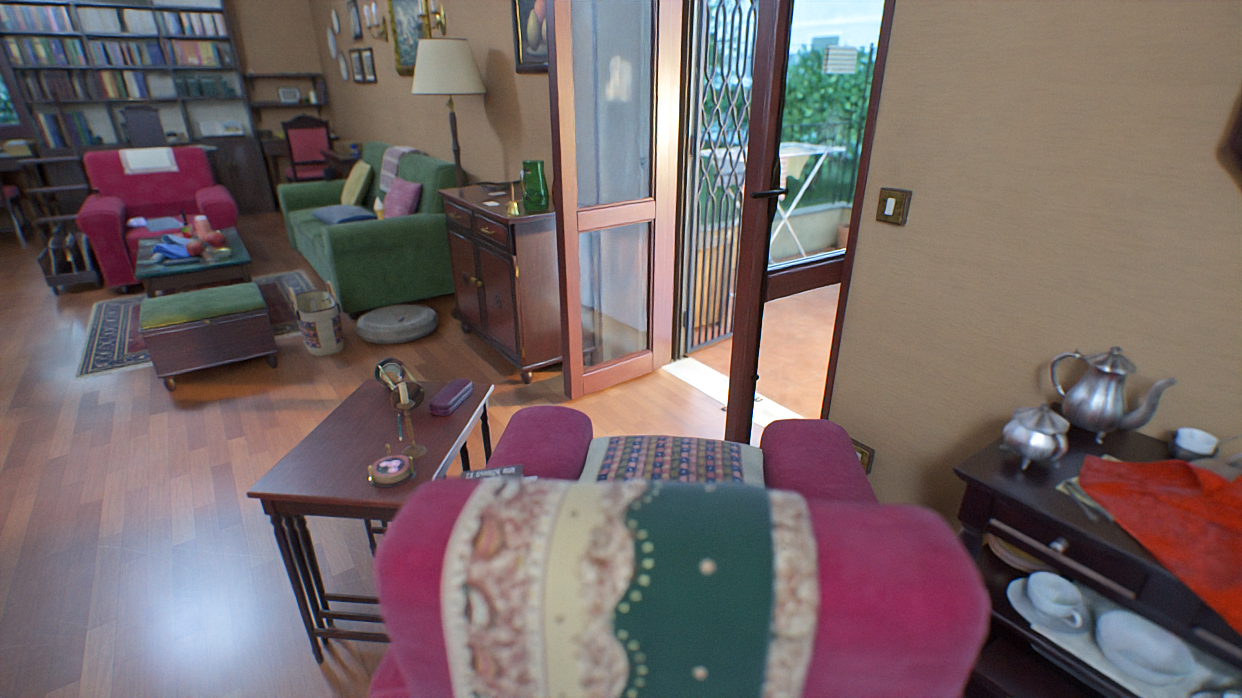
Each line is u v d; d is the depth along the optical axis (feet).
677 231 9.853
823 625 2.285
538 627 2.394
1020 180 4.557
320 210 14.520
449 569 2.402
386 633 5.541
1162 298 4.038
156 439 8.487
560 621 2.371
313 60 22.486
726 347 11.339
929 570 2.318
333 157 17.907
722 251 11.595
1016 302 4.790
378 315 12.075
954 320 5.236
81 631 5.558
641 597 2.299
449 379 10.156
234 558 6.399
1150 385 4.208
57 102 17.938
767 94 4.827
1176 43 3.683
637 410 9.218
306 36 22.112
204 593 5.967
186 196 15.637
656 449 4.655
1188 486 3.523
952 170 4.944
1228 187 3.651
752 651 2.284
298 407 9.303
